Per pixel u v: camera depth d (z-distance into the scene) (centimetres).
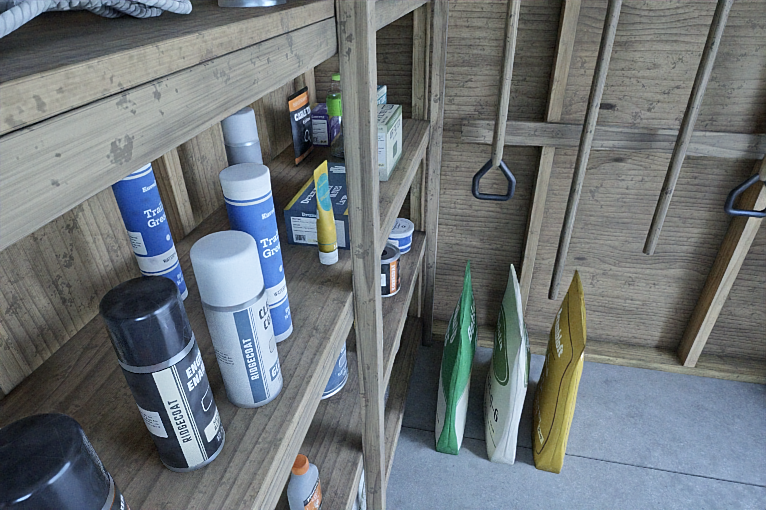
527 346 134.1
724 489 139.3
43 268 70.4
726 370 174.0
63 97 20.2
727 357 179.6
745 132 130.5
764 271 159.3
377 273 71.7
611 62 137.2
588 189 158.5
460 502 138.5
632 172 152.3
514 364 126.4
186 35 28.0
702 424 159.0
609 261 170.4
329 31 51.5
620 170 152.8
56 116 20.1
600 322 184.9
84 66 21.1
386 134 102.9
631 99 141.1
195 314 69.2
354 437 97.6
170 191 85.0
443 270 188.7
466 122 145.3
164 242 66.4
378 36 148.0
